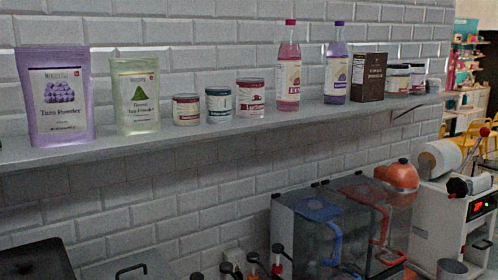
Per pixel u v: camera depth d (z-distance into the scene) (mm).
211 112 1066
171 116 1164
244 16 1227
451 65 6809
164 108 1146
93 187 1080
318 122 1515
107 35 1012
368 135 1704
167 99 1145
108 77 1037
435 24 1795
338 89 1331
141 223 1187
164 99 1139
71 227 1070
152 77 972
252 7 1236
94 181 1078
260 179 1415
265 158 1406
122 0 1013
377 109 1343
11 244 994
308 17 1371
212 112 1064
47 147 852
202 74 1190
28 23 908
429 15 1755
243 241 1435
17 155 796
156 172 1177
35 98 830
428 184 1543
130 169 1129
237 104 1153
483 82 7695
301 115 1191
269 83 1341
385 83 1509
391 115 1760
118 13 1015
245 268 1471
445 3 1802
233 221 1388
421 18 1728
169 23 1097
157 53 1097
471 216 1431
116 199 1125
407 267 1680
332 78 1327
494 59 7470
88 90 877
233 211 1378
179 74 1148
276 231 1296
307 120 1170
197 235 1314
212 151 1273
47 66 830
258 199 1431
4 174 950
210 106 1063
